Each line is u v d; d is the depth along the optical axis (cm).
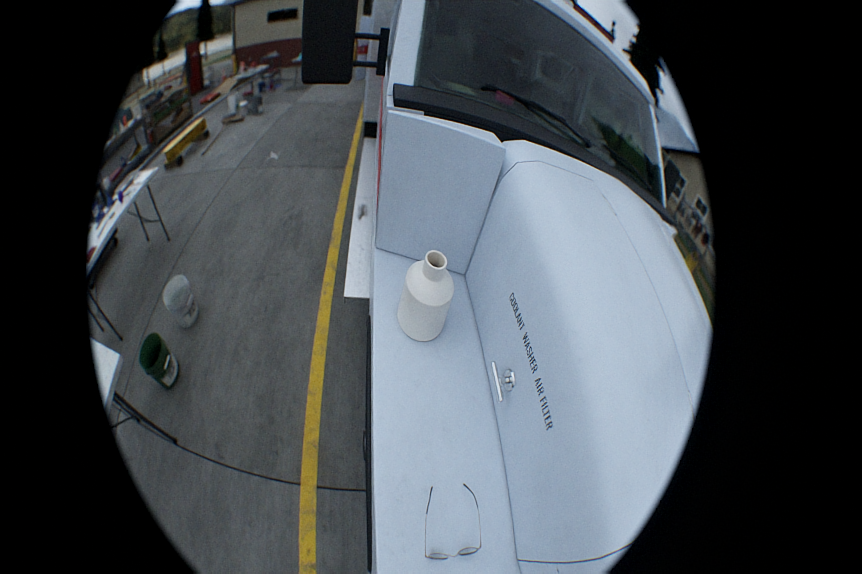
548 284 44.8
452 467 50.5
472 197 70.4
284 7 719.2
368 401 68.4
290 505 105.8
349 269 161.9
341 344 175.8
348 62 76.4
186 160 313.3
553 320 42.2
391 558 36.6
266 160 322.1
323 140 379.8
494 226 67.2
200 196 254.7
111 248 170.3
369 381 72.3
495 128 66.3
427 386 62.4
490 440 55.2
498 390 52.5
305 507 107.4
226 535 81.3
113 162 318.8
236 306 175.9
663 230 69.5
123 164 262.4
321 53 72.6
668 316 36.3
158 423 101.9
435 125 60.4
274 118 437.8
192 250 200.1
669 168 97.4
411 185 72.6
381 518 41.9
